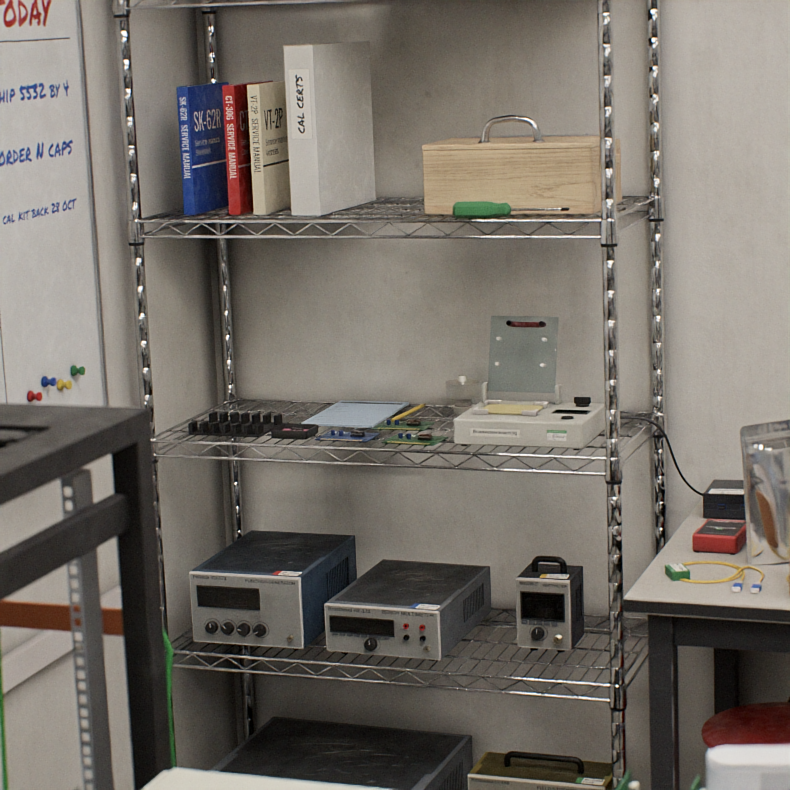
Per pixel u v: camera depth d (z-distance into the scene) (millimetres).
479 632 3716
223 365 3938
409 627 3541
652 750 3158
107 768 2204
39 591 3336
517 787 3631
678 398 3670
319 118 3464
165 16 3720
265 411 3840
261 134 3514
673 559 3282
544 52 3628
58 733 3411
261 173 3527
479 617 3736
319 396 3913
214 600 3662
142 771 2253
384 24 3719
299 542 3840
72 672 3452
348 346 3871
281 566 3679
